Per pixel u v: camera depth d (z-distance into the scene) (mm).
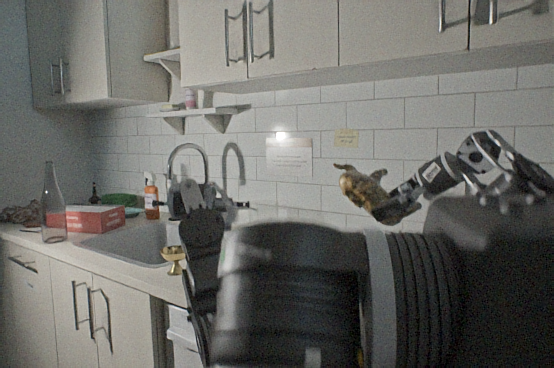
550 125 969
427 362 211
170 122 1718
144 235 1641
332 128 1335
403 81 1176
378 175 726
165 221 1717
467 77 1071
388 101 1210
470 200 262
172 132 1835
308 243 232
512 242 188
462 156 561
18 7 1930
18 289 1575
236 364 213
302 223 239
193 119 1741
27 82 1980
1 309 1718
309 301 221
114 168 2160
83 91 1683
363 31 912
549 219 202
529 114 993
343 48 946
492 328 194
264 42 1085
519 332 192
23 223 1650
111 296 1142
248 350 208
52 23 1791
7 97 1907
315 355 203
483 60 897
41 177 2059
